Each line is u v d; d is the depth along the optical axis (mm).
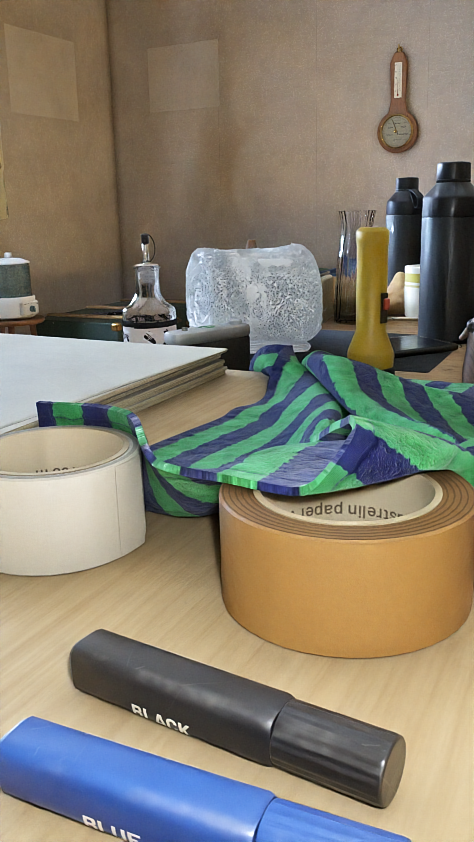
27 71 3499
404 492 358
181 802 198
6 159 3441
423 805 220
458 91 3317
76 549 367
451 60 3297
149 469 400
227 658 296
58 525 361
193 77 3847
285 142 3721
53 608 337
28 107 3531
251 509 312
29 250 3639
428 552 287
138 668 258
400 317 1432
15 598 346
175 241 4131
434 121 3393
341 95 3545
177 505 407
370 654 292
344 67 3506
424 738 248
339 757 217
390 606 287
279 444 543
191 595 346
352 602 286
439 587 294
